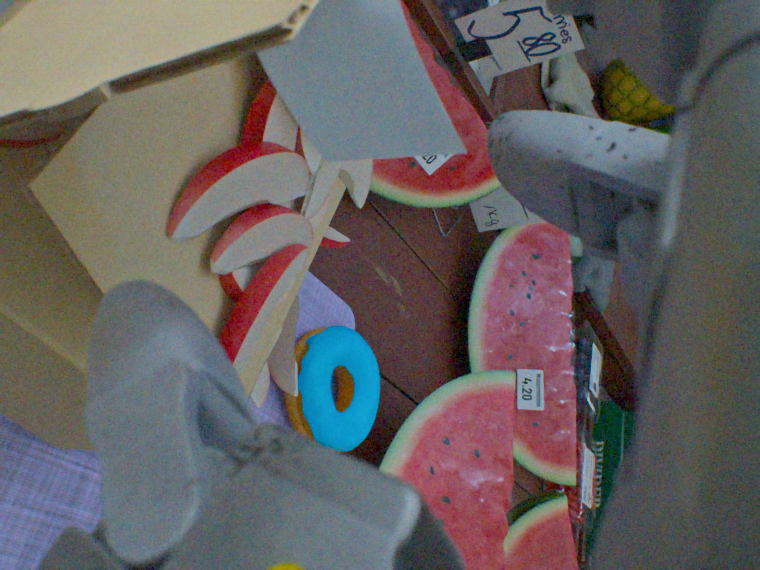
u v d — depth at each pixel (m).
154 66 0.105
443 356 0.686
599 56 1.148
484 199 0.697
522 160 0.137
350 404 0.505
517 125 0.142
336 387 0.529
